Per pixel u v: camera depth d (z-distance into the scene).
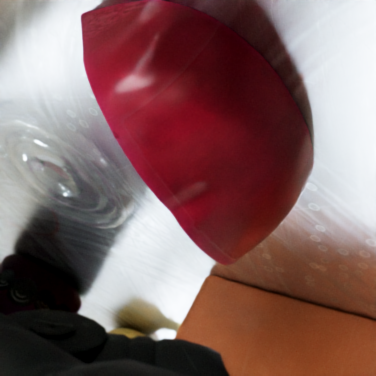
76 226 0.473
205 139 0.269
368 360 0.378
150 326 0.553
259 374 0.384
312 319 0.403
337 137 0.300
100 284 0.532
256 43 0.281
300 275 0.394
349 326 0.395
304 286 0.401
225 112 0.271
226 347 0.400
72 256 0.515
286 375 0.381
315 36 0.266
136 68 0.269
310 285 0.398
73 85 0.355
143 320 0.550
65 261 0.529
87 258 0.505
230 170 0.275
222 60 0.274
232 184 0.278
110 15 0.296
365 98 0.277
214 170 0.273
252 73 0.279
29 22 0.334
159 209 0.406
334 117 0.292
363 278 0.370
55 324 0.093
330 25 0.259
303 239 0.366
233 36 0.280
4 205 0.504
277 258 0.391
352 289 0.383
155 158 0.265
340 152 0.305
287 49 0.276
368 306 0.389
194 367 0.090
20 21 0.336
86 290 0.556
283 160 0.291
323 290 0.396
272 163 0.287
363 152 0.299
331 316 0.402
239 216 0.286
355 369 0.376
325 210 0.340
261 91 0.280
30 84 0.372
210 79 0.270
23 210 0.494
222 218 0.282
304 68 0.279
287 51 0.277
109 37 0.283
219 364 0.093
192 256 0.431
